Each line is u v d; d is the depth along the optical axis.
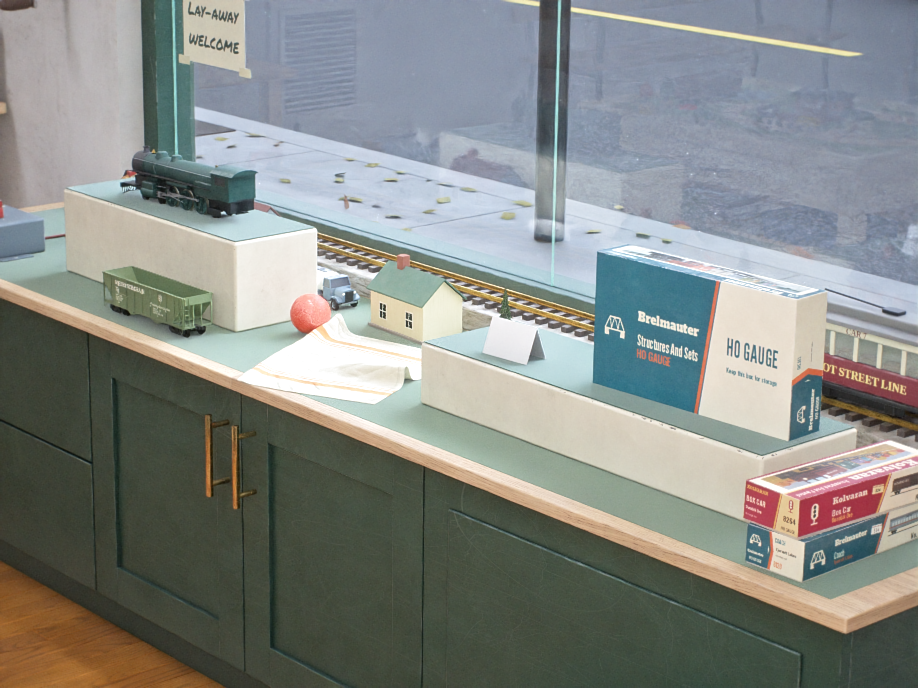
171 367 3.799
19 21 5.118
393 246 4.368
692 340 3.130
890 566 2.882
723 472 3.037
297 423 3.550
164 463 3.884
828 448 3.070
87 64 4.931
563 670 3.158
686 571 2.944
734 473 3.022
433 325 3.831
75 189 4.212
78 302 4.055
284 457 3.607
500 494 3.172
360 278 4.119
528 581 3.182
